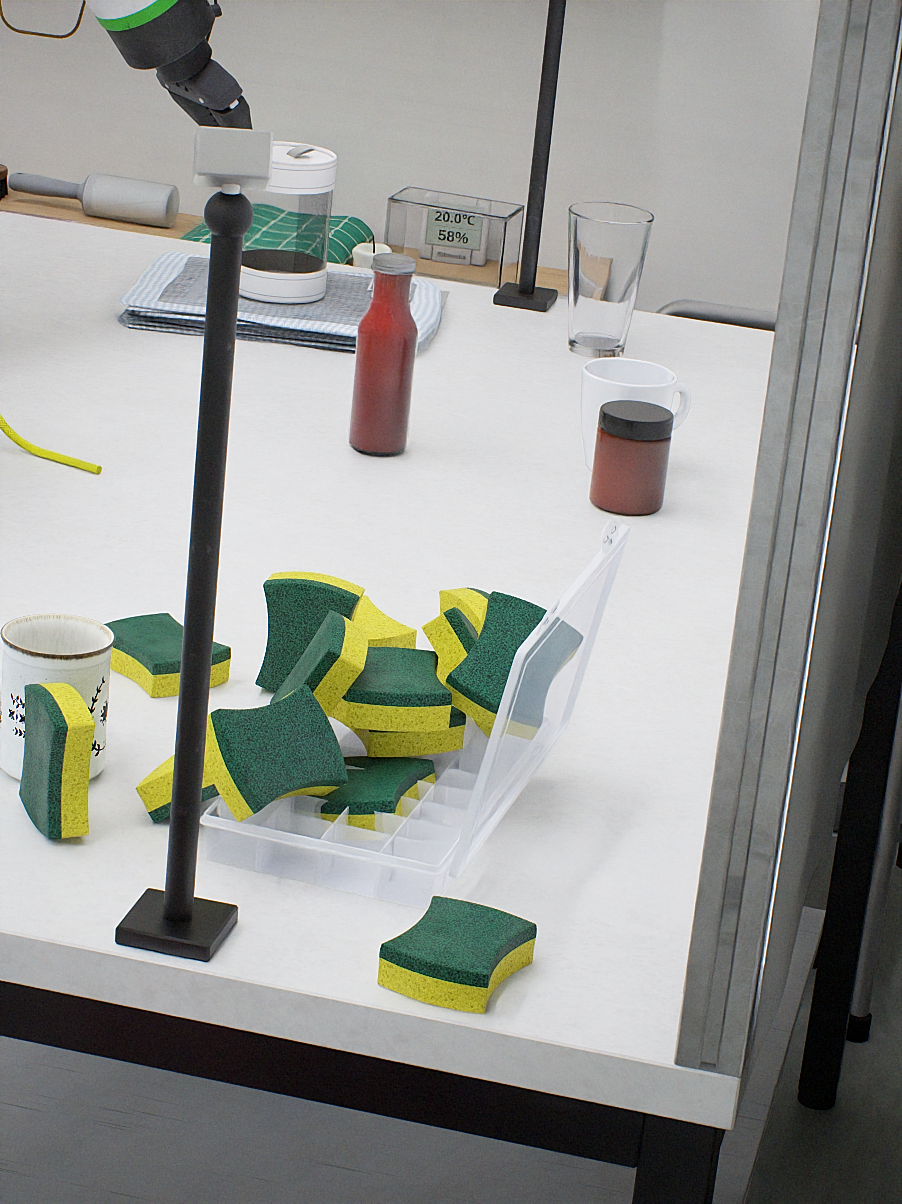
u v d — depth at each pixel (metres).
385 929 1.895
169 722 2.165
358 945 1.872
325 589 2.192
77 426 2.777
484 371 3.070
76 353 2.992
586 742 2.203
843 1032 3.514
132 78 4.161
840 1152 3.469
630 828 2.071
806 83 3.969
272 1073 1.845
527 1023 1.799
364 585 2.462
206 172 1.679
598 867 2.009
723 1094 1.766
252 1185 2.847
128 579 2.423
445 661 2.085
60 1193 2.803
